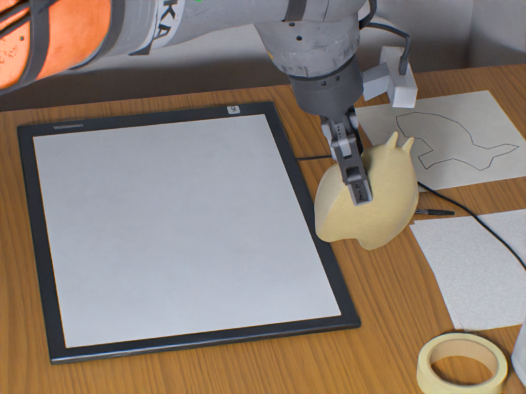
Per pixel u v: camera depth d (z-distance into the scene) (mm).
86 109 2103
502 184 1981
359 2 1473
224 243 1846
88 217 1881
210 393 1651
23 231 1876
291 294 1770
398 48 1631
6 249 1846
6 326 1731
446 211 1918
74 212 1889
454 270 1830
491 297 1790
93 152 1996
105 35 1297
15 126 2065
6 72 1209
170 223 1875
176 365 1686
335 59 1534
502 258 1850
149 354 1699
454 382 1673
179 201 1913
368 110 2115
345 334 1735
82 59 1293
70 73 2480
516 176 1994
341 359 1700
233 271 1802
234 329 1719
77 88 2500
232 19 1401
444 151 2037
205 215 1890
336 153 1572
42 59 1223
